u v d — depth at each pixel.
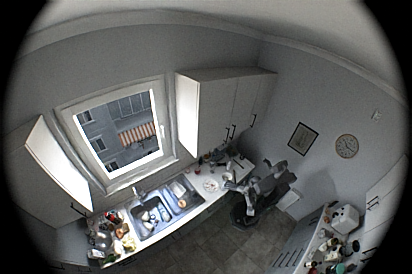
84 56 0.501
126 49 0.652
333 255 0.677
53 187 0.421
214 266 1.418
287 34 0.878
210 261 1.479
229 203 2.283
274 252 1.537
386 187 0.526
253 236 1.792
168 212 1.371
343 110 0.972
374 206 0.578
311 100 1.248
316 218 1.321
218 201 1.707
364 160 0.859
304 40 0.858
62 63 0.425
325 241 0.931
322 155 1.318
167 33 0.755
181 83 0.949
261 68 1.528
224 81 0.919
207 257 1.527
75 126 0.692
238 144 2.535
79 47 0.453
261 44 1.443
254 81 1.181
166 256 1.479
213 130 1.163
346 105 0.929
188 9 0.598
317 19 0.302
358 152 0.915
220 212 2.140
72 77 0.509
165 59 0.865
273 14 0.456
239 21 0.844
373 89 0.628
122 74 0.725
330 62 0.911
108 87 0.763
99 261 0.713
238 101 1.180
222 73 1.026
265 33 1.231
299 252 1.025
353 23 0.172
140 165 1.322
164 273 1.266
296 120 1.491
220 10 0.583
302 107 1.369
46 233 0.360
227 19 0.836
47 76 0.389
